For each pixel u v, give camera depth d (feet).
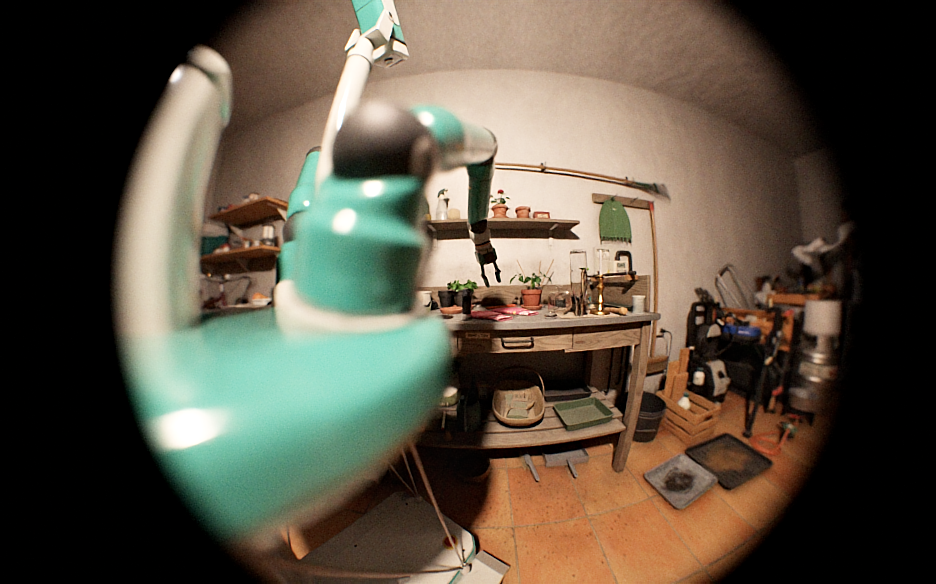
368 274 0.456
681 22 1.911
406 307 0.595
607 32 2.663
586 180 4.143
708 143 4.027
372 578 0.779
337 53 2.917
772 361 2.266
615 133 4.106
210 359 0.191
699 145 4.043
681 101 3.928
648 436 2.844
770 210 4.166
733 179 4.115
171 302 0.292
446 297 3.754
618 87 4.010
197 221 0.407
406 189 0.480
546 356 4.212
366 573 0.402
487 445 2.366
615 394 4.241
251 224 4.113
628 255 4.013
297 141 4.074
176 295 0.310
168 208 0.265
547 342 2.359
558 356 4.210
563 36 2.969
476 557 1.165
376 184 0.440
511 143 4.123
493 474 2.692
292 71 2.925
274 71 2.711
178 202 0.293
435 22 2.693
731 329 3.046
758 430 2.039
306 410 0.213
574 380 3.919
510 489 2.376
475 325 2.211
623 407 3.325
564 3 2.225
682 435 2.609
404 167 0.462
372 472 0.283
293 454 0.175
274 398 0.198
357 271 0.438
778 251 4.213
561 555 1.326
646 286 2.445
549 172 4.139
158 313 0.252
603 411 2.806
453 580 0.882
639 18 2.153
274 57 2.387
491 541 1.575
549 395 3.360
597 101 4.049
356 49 0.779
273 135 4.070
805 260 2.829
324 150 0.803
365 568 0.844
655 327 3.986
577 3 2.179
